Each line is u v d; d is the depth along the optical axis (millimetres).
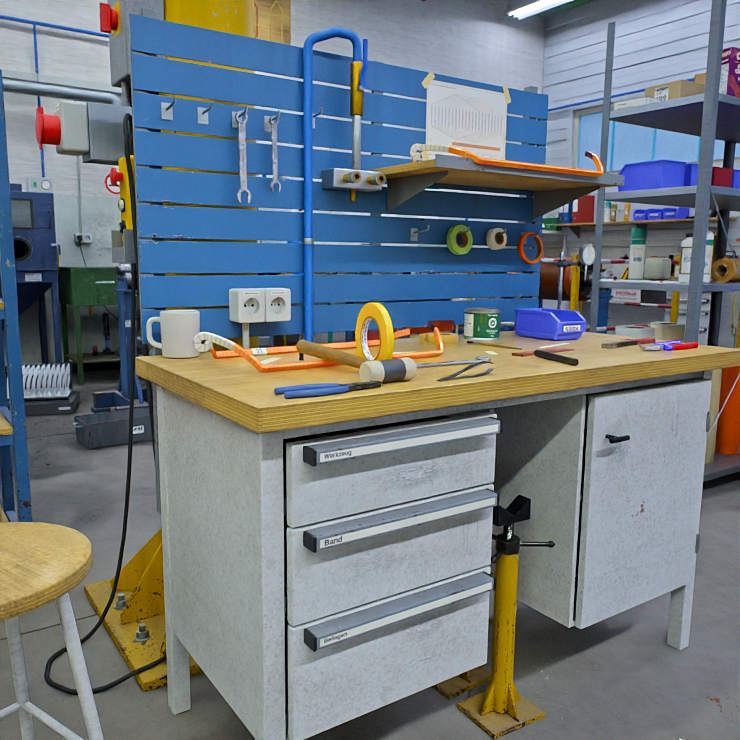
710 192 2732
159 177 1522
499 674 1569
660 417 1634
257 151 1638
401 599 1256
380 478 1201
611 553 1600
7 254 1968
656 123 3143
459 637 1362
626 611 2073
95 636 1908
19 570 1052
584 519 1543
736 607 2104
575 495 1540
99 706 1613
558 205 2074
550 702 1644
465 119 1964
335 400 1087
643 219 7477
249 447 1134
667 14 7328
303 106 1687
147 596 1948
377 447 1145
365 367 1192
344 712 1227
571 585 1571
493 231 2029
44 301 5862
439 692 1675
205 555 1343
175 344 1472
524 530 1676
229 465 1209
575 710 1616
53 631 1931
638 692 1686
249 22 1788
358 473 1174
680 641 1865
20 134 5664
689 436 1713
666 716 1598
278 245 1700
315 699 1188
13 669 1267
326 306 1798
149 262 1535
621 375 1475
